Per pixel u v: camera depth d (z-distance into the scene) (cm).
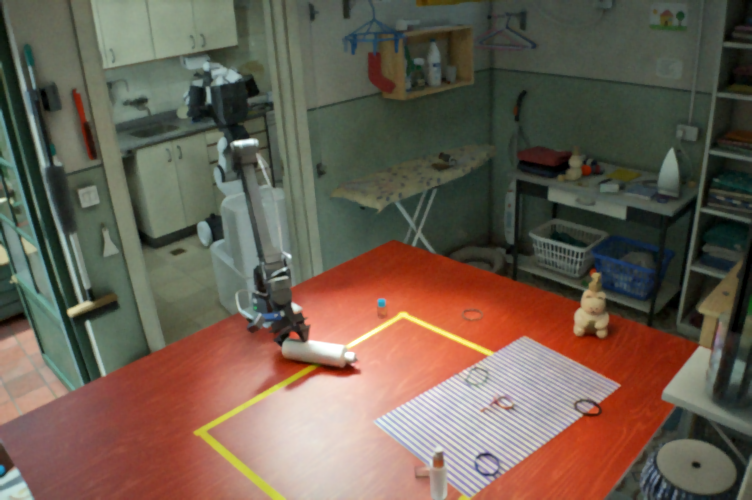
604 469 129.1
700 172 324.6
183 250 479.8
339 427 148.0
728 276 227.9
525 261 389.9
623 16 326.4
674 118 326.0
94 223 244.6
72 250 240.7
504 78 399.4
